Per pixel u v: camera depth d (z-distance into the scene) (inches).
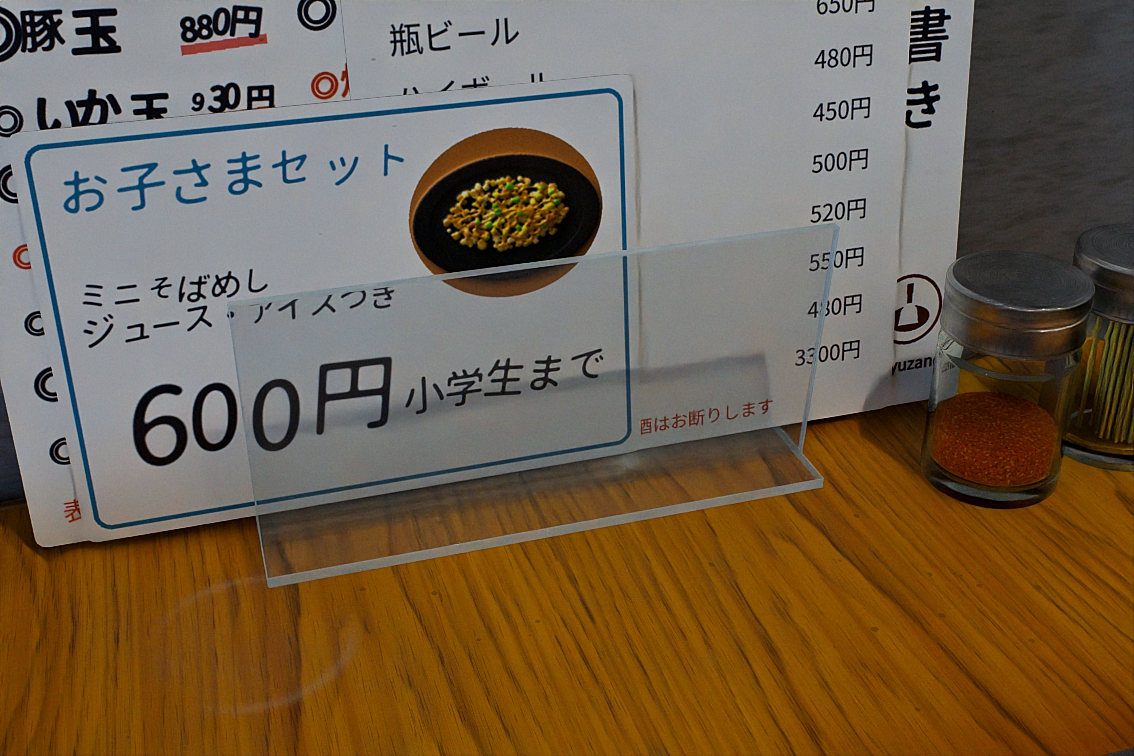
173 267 18.27
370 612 18.23
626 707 16.60
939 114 20.83
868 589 18.56
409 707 16.63
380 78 18.20
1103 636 17.67
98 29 17.04
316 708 16.63
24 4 16.70
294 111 18.00
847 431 22.16
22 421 18.53
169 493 19.39
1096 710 16.48
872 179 20.85
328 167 18.38
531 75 18.76
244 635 17.84
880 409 22.76
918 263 21.68
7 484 20.84
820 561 19.12
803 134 20.25
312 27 17.76
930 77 20.56
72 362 18.34
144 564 19.20
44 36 16.89
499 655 17.45
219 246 18.35
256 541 19.66
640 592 18.55
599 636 17.76
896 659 17.31
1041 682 16.92
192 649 17.61
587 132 19.24
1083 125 23.49
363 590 18.64
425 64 18.30
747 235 18.68
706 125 19.76
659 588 18.62
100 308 18.19
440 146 18.72
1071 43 22.65
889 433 22.09
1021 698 16.67
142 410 18.85
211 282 18.49
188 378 18.87
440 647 17.60
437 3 18.06
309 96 18.06
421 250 19.17
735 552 19.32
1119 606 18.20
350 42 17.92
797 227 20.78
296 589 18.68
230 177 18.06
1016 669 17.13
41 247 17.70
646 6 18.88
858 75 20.16
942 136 20.98
